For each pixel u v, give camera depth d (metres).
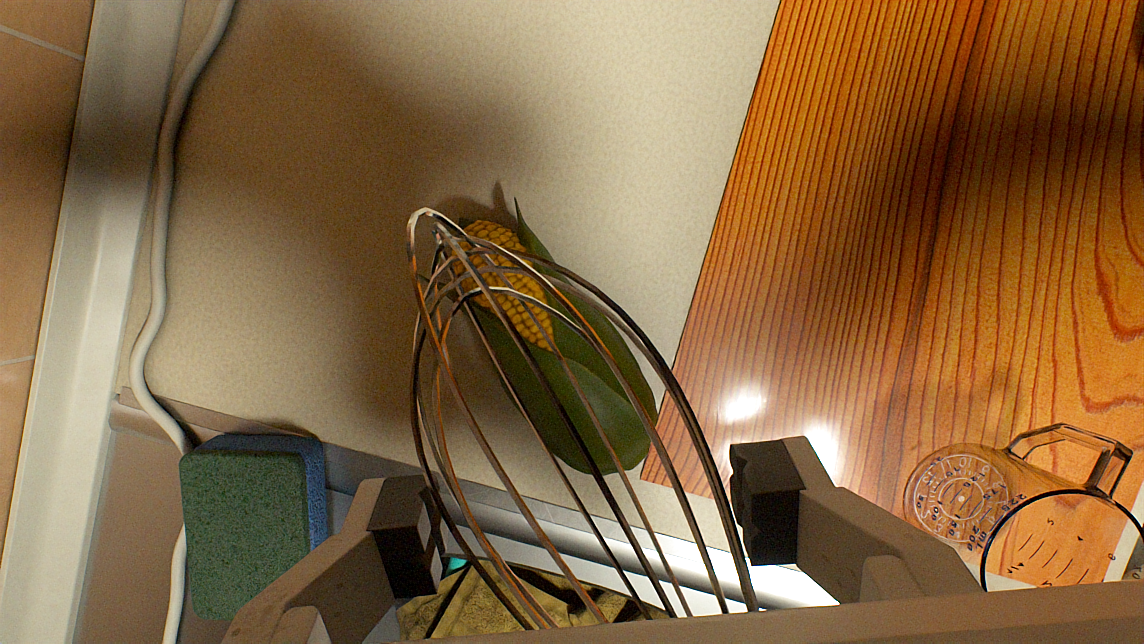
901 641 0.078
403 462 0.370
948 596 0.084
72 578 0.383
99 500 0.385
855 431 0.355
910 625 0.080
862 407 0.353
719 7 0.334
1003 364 0.347
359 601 0.119
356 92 0.347
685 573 0.370
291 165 0.353
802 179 0.341
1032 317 0.344
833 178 0.340
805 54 0.333
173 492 0.382
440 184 0.351
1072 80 0.329
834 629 0.080
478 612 0.496
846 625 0.081
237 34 0.346
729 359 0.353
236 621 0.103
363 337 0.362
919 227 0.341
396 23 0.342
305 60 0.346
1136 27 0.325
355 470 0.372
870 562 0.098
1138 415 0.347
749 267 0.347
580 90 0.342
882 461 0.356
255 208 0.356
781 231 0.344
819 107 0.336
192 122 0.353
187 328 0.366
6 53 0.284
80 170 0.334
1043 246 0.339
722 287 0.349
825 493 0.113
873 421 0.354
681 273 0.351
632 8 0.336
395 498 0.127
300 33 0.345
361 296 0.360
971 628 0.078
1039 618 0.078
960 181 0.337
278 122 0.351
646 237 0.349
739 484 0.128
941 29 0.329
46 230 0.330
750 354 0.352
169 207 0.356
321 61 0.346
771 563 0.123
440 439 0.118
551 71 0.341
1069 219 0.337
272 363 0.366
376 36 0.343
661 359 0.124
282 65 0.347
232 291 0.362
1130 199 0.335
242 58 0.347
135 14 0.335
